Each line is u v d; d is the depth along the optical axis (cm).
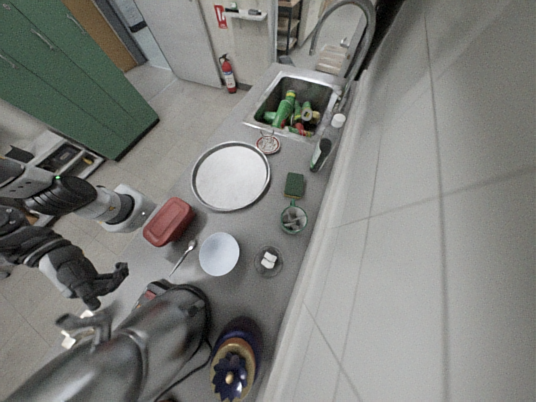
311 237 43.7
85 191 46.4
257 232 45.7
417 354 9.0
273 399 25.9
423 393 7.9
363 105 51.4
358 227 23.0
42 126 132.9
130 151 177.2
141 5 161.8
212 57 185.6
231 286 39.7
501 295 6.8
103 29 213.2
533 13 9.9
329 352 17.1
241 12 135.8
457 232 9.7
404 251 13.2
